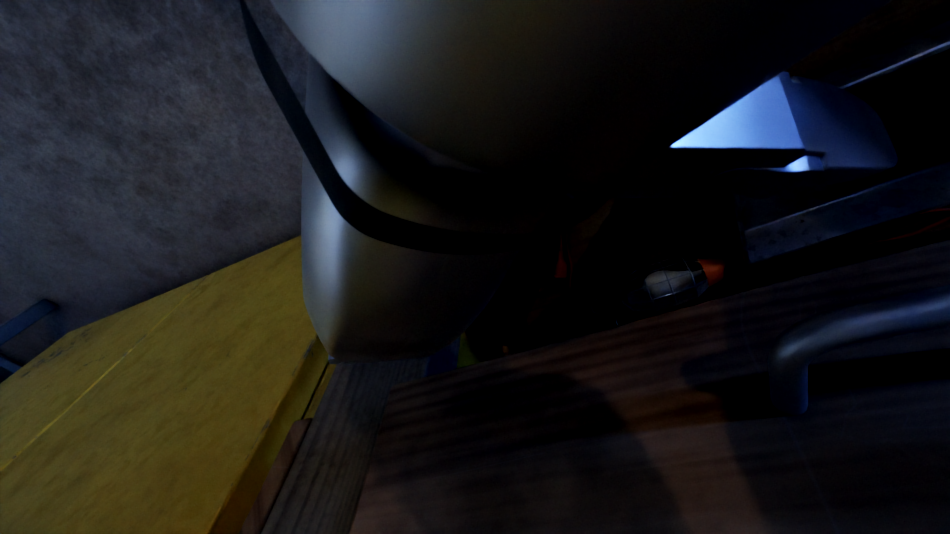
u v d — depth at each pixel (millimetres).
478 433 177
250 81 817
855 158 88
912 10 528
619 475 139
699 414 143
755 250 690
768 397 138
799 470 119
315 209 57
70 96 853
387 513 165
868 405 125
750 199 690
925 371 126
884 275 154
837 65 566
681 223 728
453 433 183
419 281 61
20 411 759
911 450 113
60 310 1249
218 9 743
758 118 75
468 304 72
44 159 943
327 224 56
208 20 755
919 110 596
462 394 199
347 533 187
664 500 128
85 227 1055
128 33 776
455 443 178
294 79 811
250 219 1019
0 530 467
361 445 226
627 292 810
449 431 184
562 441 157
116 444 506
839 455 119
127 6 749
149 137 899
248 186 962
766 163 79
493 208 54
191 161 929
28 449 609
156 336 770
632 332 184
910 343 133
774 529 112
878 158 92
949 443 112
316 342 502
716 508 121
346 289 60
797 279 168
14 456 612
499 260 65
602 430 154
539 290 837
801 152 76
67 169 956
